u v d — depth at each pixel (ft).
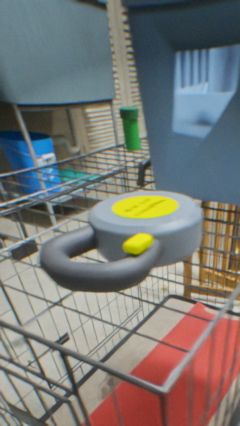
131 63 9.488
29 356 3.637
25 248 2.250
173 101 1.287
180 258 1.014
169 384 0.633
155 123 1.375
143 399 2.882
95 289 0.816
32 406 3.084
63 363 0.760
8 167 7.075
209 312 3.937
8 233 6.487
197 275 5.003
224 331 3.613
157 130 1.388
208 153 1.342
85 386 3.045
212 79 1.896
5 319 4.205
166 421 0.683
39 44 5.315
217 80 1.916
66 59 5.687
